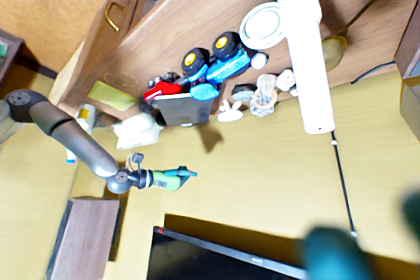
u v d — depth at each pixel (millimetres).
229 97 605
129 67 485
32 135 1556
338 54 352
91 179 1477
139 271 795
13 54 1326
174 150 901
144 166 1031
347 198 427
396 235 362
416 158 377
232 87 547
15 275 1355
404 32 336
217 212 638
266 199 545
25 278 1395
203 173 734
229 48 346
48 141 1640
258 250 515
